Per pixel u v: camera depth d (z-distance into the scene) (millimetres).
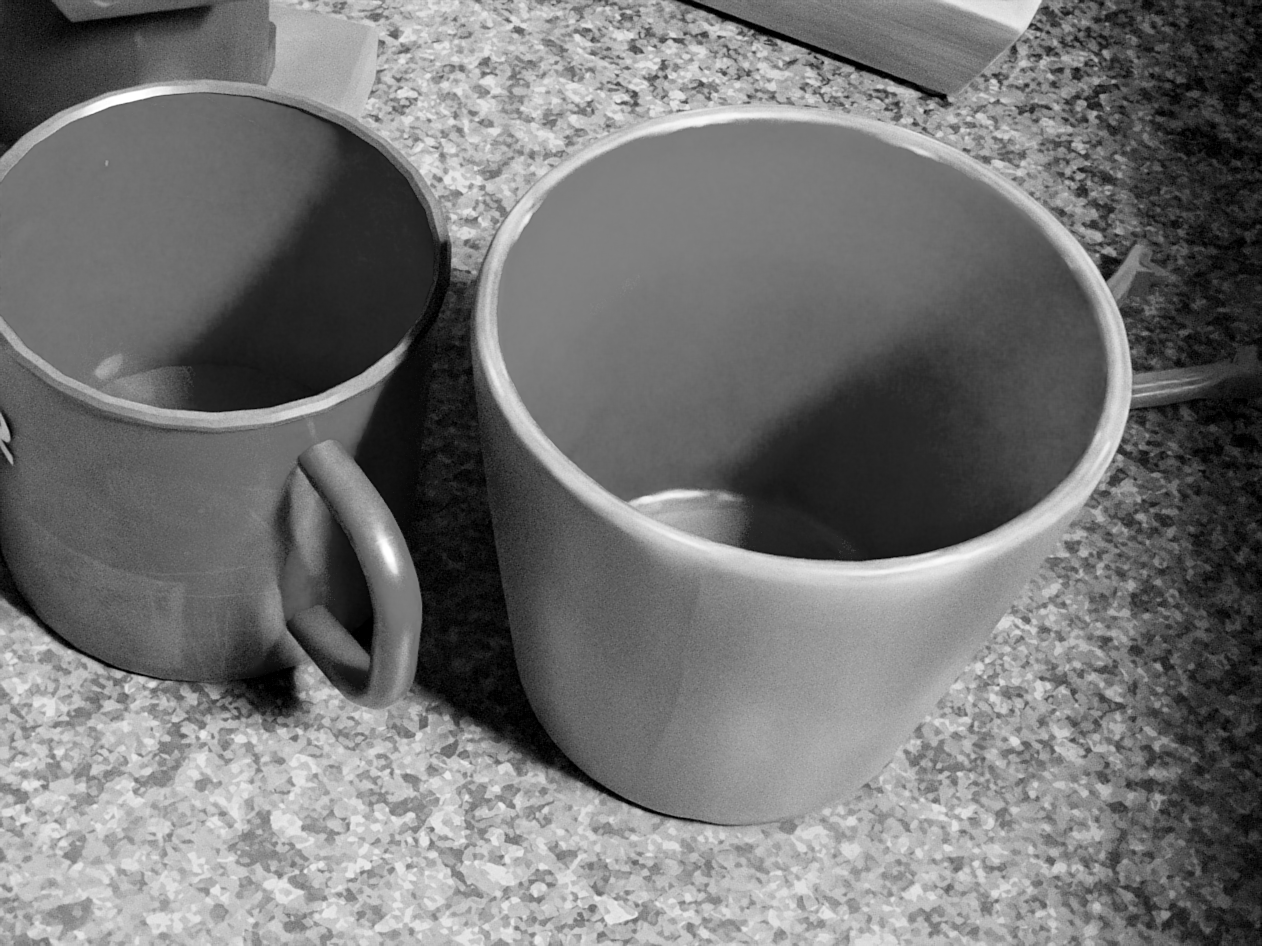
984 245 464
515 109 595
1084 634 519
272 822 468
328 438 439
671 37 618
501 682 493
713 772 456
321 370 523
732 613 407
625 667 435
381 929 457
